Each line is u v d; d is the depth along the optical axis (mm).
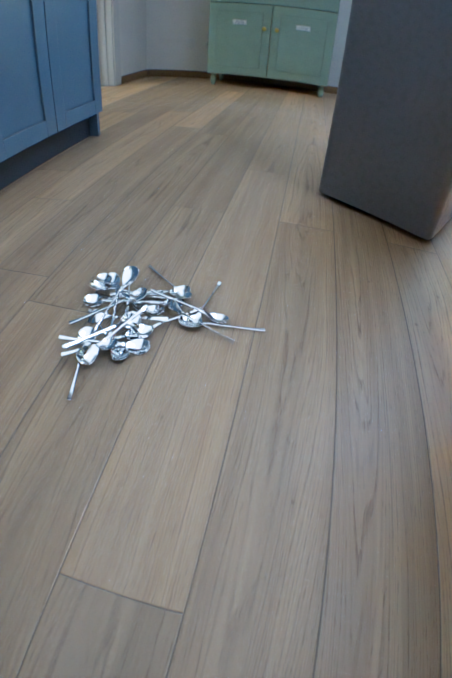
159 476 420
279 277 723
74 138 1302
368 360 575
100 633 288
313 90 2749
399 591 326
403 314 665
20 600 299
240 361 560
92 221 854
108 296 647
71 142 1291
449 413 502
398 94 731
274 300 670
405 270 778
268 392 521
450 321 659
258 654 283
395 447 460
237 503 401
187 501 400
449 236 930
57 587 315
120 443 448
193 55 2752
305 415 495
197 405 499
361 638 292
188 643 289
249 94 2305
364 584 334
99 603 309
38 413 468
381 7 642
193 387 520
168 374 534
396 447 460
